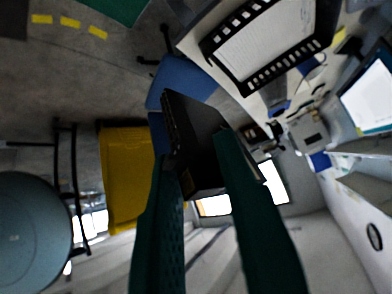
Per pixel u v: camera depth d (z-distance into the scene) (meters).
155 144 0.788
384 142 0.333
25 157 1.159
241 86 0.422
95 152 1.991
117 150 1.267
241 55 0.295
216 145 0.056
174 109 0.084
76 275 2.347
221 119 0.127
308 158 1.737
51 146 0.987
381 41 0.136
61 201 0.794
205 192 0.051
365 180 0.589
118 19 0.138
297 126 1.300
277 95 0.560
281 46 0.284
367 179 0.579
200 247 3.430
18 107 0.600
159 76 0.609
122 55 0.763
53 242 0.486
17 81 0.452
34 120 0.814
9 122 0.628
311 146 1.200
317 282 0.950
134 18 0.147
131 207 1.108
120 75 0.916
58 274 0.502
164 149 0.804
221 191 0.060
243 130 3.930
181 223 0.053
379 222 0.483
